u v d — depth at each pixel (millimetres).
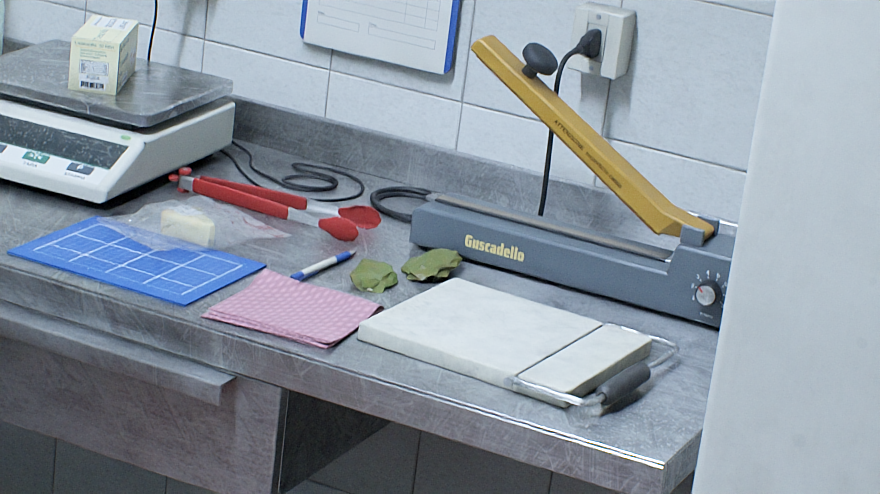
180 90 2828
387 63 2912
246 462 2378
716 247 2515
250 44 3000
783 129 2002
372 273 2523
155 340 2386
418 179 2901
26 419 2502
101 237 2564
